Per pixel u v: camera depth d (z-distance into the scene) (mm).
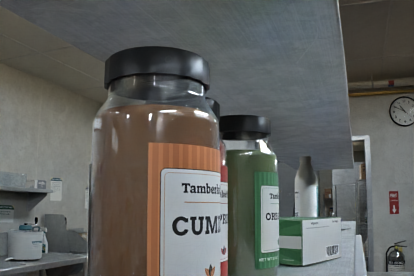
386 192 4416
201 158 256
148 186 240
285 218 633
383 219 4385
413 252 4221
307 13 400
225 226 380
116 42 477
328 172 10919
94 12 399
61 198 4817
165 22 425
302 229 575
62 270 4370
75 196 5078
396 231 4317
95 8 391
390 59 3933
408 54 3779
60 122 4885
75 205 5066
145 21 422
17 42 3527
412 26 3160
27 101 4371
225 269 374
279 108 804
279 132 1068
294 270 541
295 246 578
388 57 3867
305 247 576
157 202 240
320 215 10826
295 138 1162
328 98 725
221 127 467
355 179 6260
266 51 506
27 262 3481
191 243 244
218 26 435
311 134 1095
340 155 1557
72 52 3821
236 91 687
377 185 4461
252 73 592
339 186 6330
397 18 3033
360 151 10702
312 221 596
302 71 580
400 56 3827
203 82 281
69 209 4950
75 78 4626
